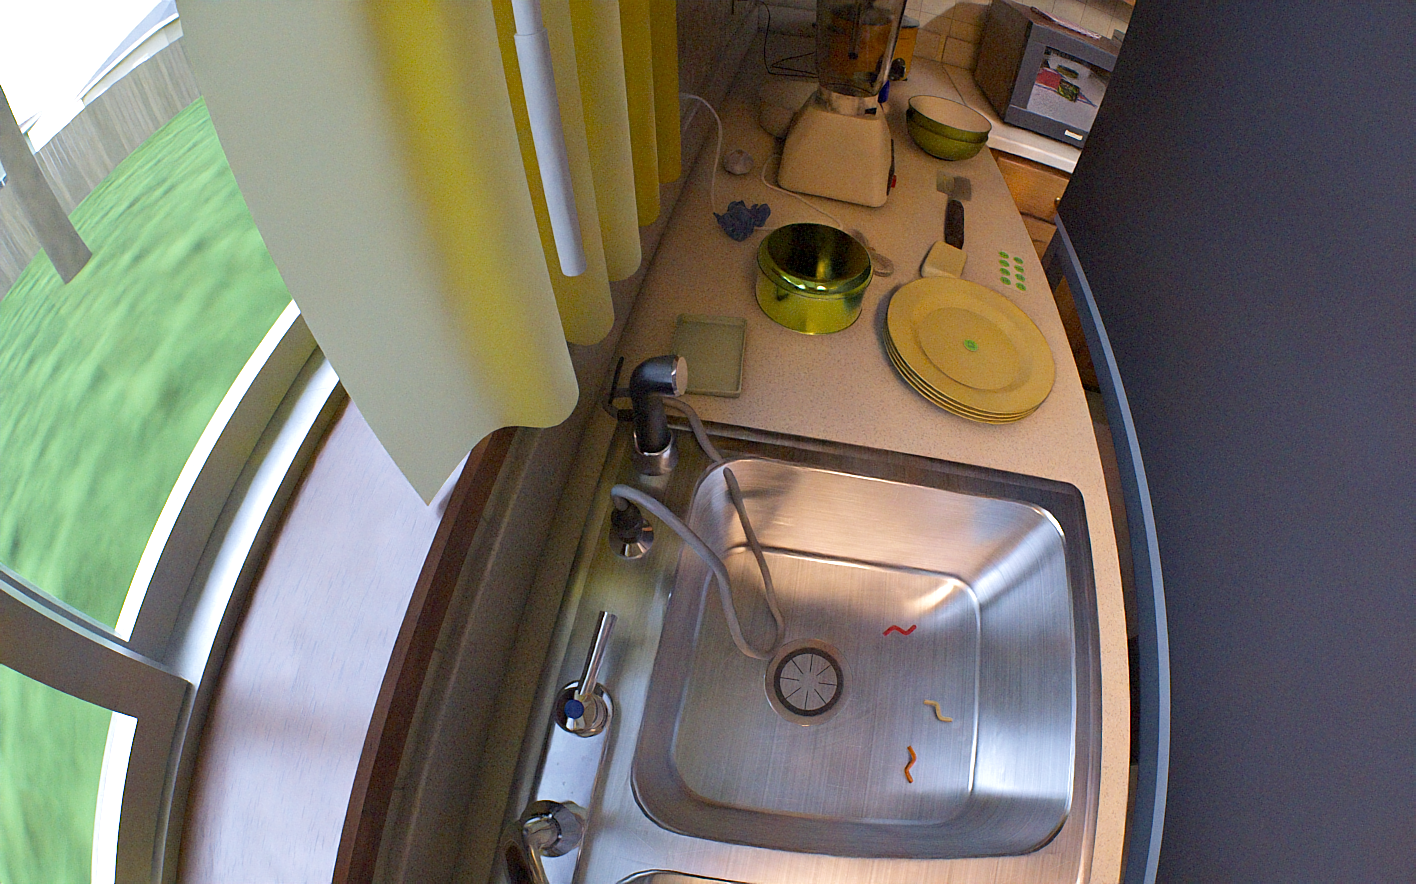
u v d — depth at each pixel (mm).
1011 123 1069
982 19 1197
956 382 572
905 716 590
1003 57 1026
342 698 240
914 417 590
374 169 174
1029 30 850
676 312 675
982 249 771
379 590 275
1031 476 544
